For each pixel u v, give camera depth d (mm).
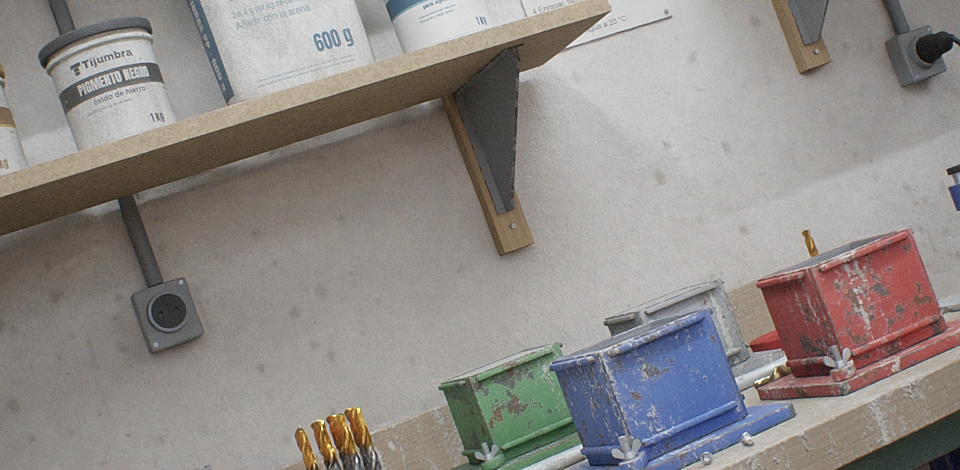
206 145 1509
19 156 1468
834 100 1999
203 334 1671
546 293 1813
